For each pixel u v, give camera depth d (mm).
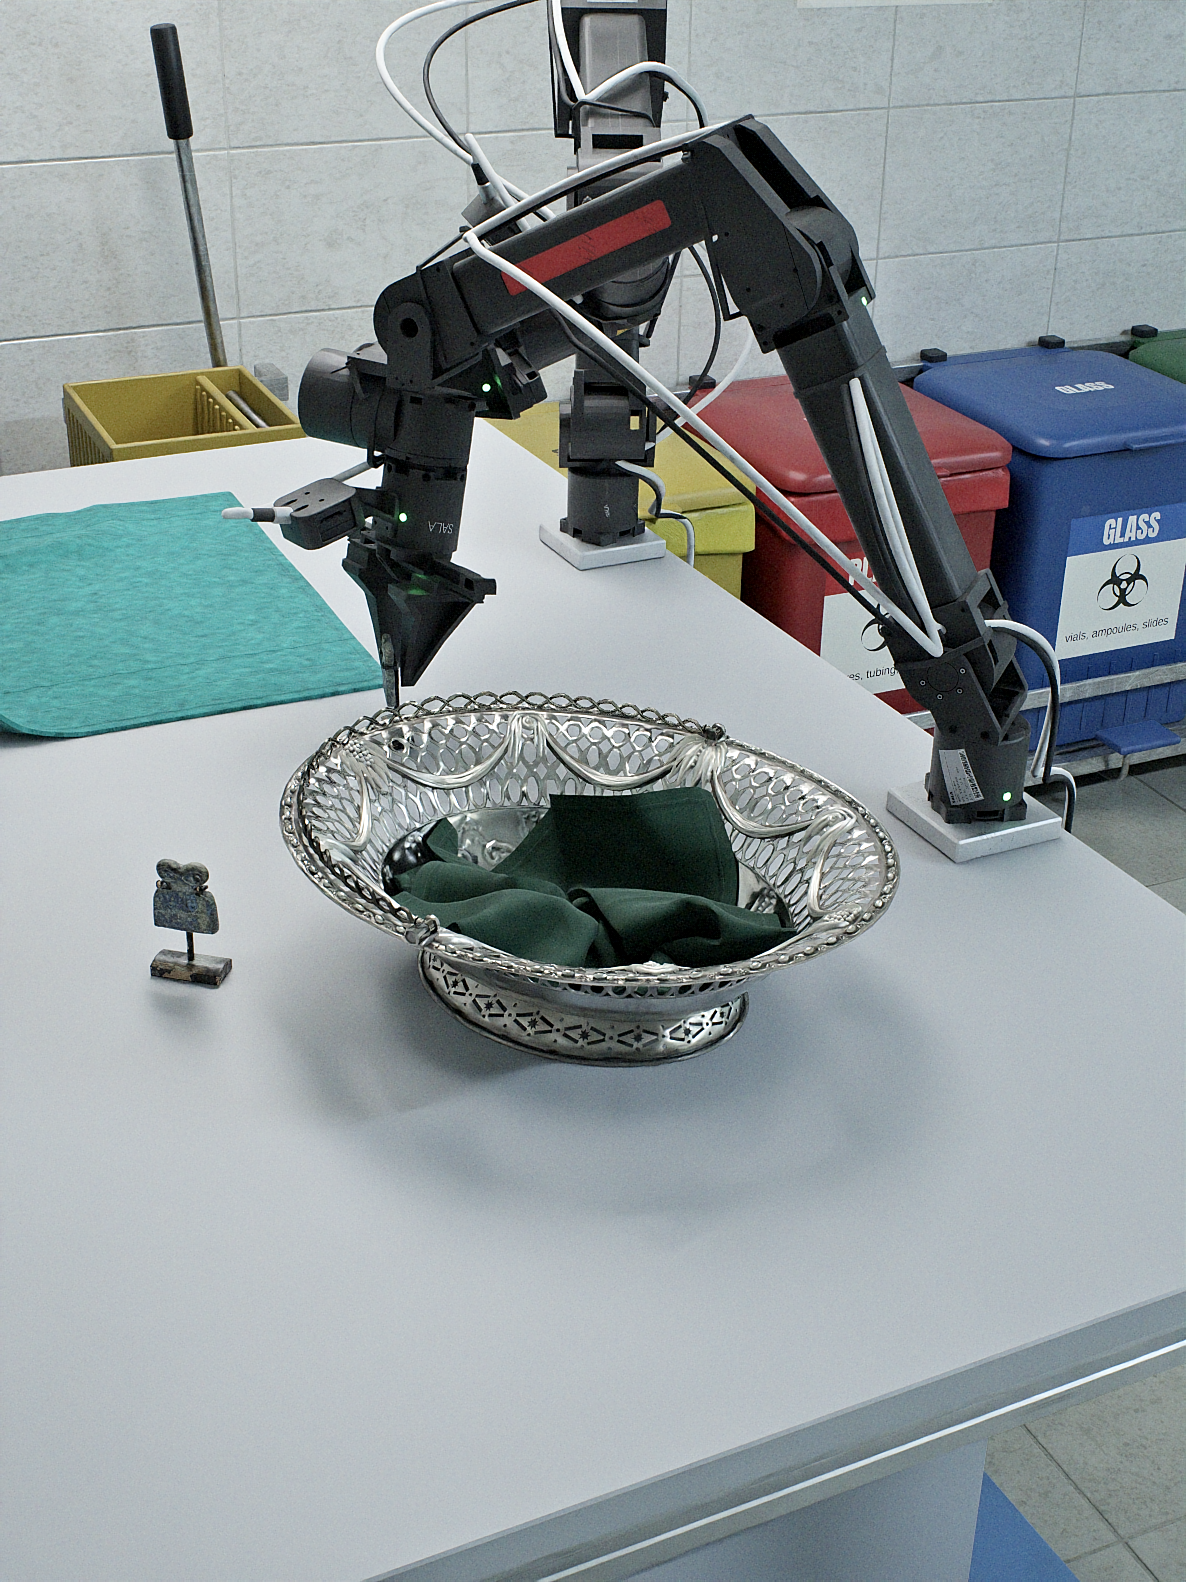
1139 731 2853
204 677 1564
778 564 2600
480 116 2568
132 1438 886
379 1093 1108
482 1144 1071
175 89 2294
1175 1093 1121
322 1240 1002
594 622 1680
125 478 1967
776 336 1277
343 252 2569
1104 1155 1072
